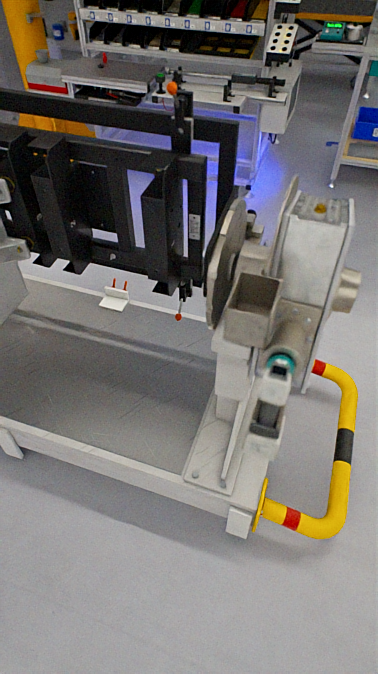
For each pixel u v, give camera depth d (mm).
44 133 1340
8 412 1727
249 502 1480
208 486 1502
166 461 1579
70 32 5243
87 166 1440
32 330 2018
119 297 2132
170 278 1470
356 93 2868
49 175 1332
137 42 2946
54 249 1533
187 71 2748
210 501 1542
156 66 2889
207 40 2847
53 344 1960
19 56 3264
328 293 1058
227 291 1340
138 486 1678
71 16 4868
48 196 1369
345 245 989
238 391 1430
